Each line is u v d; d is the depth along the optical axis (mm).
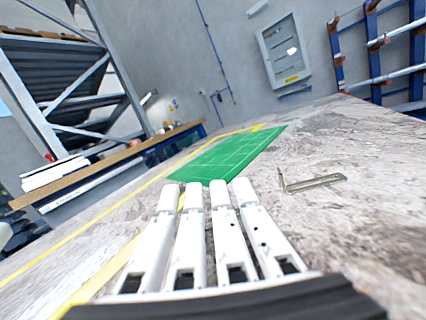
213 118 3394
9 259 253
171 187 110
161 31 3033
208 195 196
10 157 4826
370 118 206
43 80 1387
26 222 2100
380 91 1578
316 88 2058
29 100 850
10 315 112
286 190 140
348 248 71
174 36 2927
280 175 126
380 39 1254
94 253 163
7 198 1951
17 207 400
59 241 242
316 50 1844
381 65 1554
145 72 3940
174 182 305
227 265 52
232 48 2445
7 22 950
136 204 270
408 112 1545
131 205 275
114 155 659
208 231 131
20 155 5043
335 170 134
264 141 313
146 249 60
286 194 131
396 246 61
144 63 3795
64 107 1148
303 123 331
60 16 1222
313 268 70
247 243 102
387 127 162
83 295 108
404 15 1284
